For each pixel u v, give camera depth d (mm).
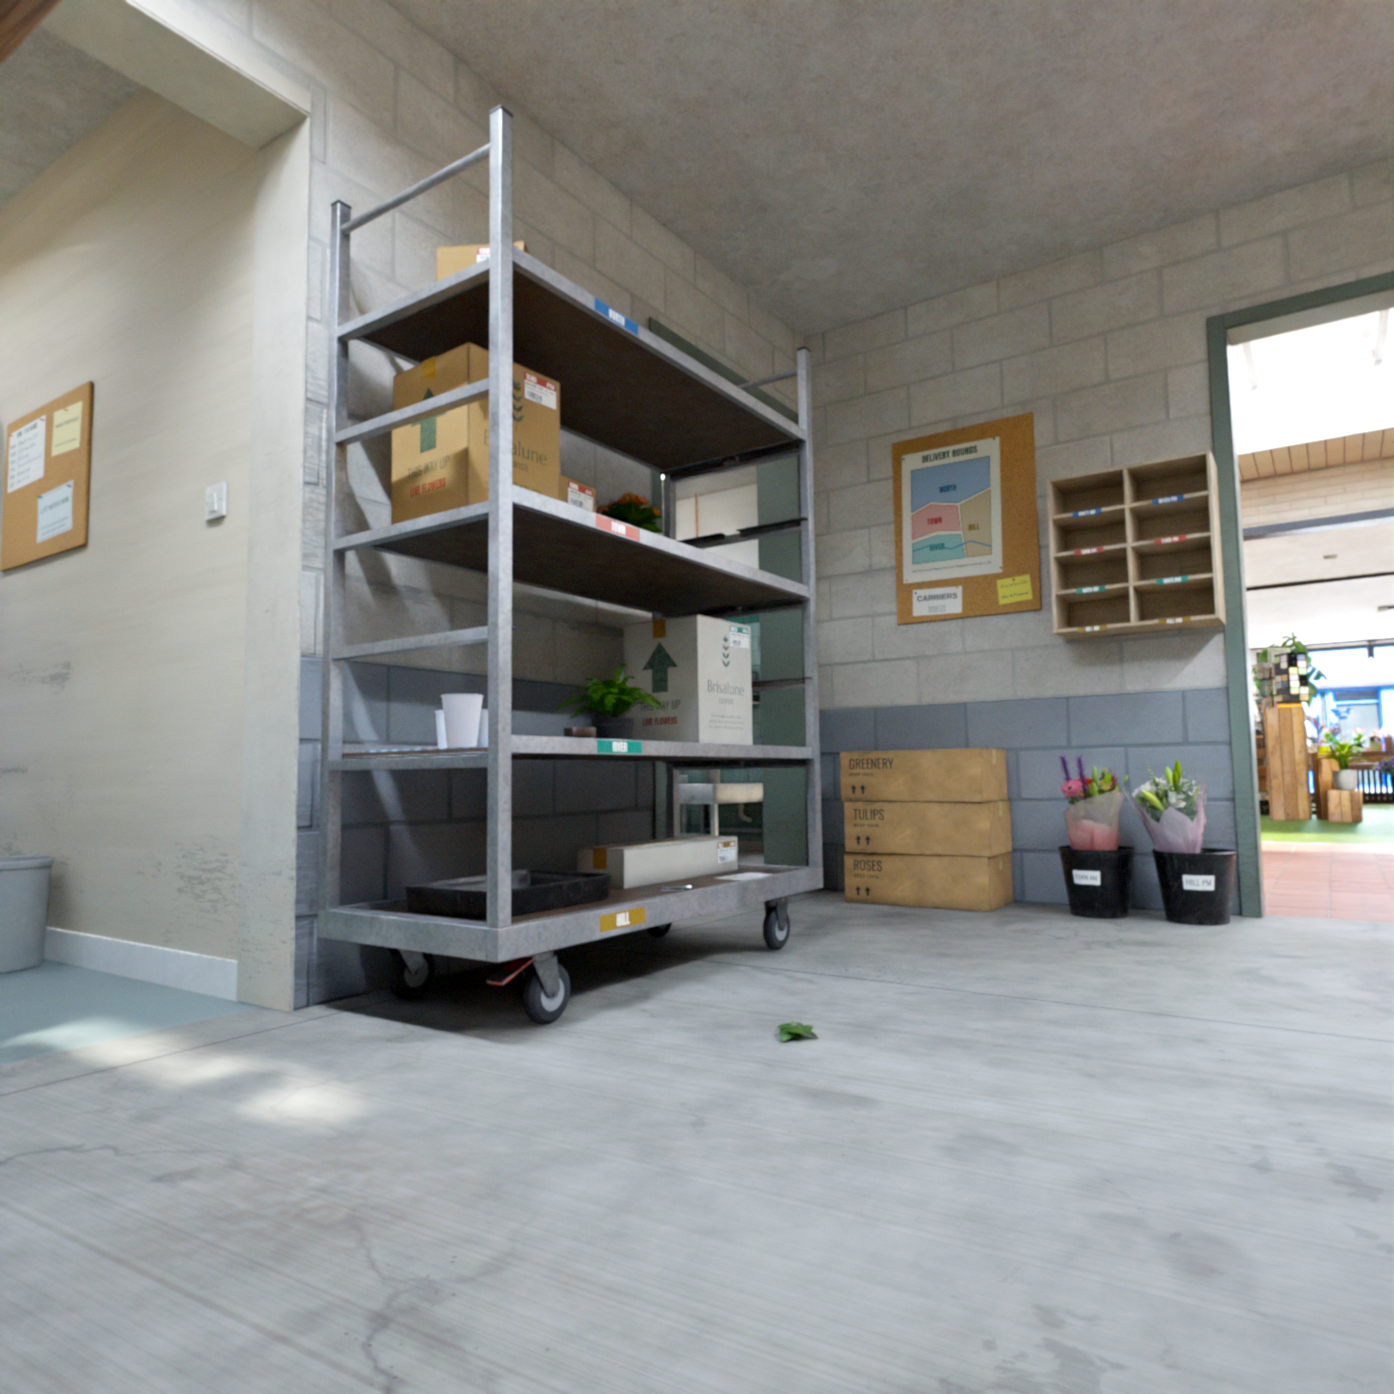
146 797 2498
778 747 2702
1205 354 3429
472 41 2601
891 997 2140
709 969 2480
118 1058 1745
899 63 2703
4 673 3070
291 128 2275
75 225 2963
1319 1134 1304
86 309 2882
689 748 2330
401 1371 808
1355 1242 1005
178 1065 1697
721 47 2634
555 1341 848
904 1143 1292
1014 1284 932
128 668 2596
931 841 3563
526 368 2205
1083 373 3668
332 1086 1568
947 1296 912
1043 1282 935
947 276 3863
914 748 3967
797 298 4024
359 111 2374
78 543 2791
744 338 3927
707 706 2697
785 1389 777
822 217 3443
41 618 2934
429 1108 1456
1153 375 3524
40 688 2908
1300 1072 1571
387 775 2329
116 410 2728
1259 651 14366
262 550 2238
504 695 1812
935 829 3557
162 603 2510
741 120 2928
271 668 2188
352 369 2311
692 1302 908
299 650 2139
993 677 3796
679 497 6859
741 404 2662
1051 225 3513
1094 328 3653
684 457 3105
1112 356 3611
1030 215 3448
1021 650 3741
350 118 2347
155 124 2695
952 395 3963
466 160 1955
